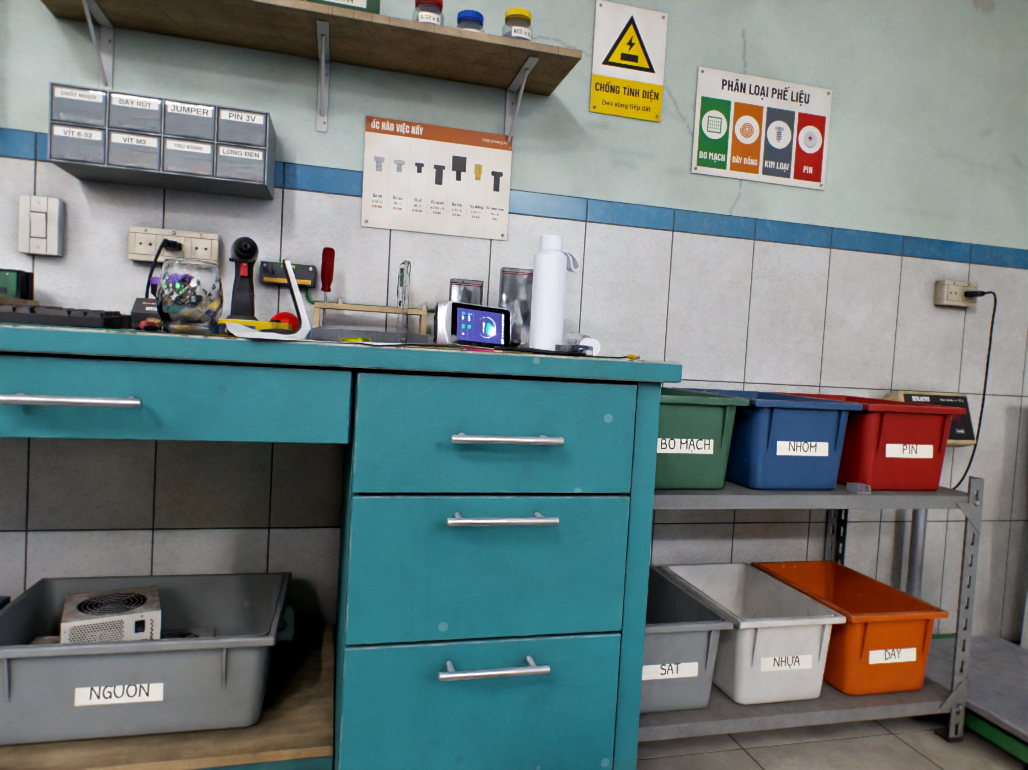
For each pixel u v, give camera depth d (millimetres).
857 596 1855
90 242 1491
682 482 1432
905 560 2093
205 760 1097
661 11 1791
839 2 1922
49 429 840
